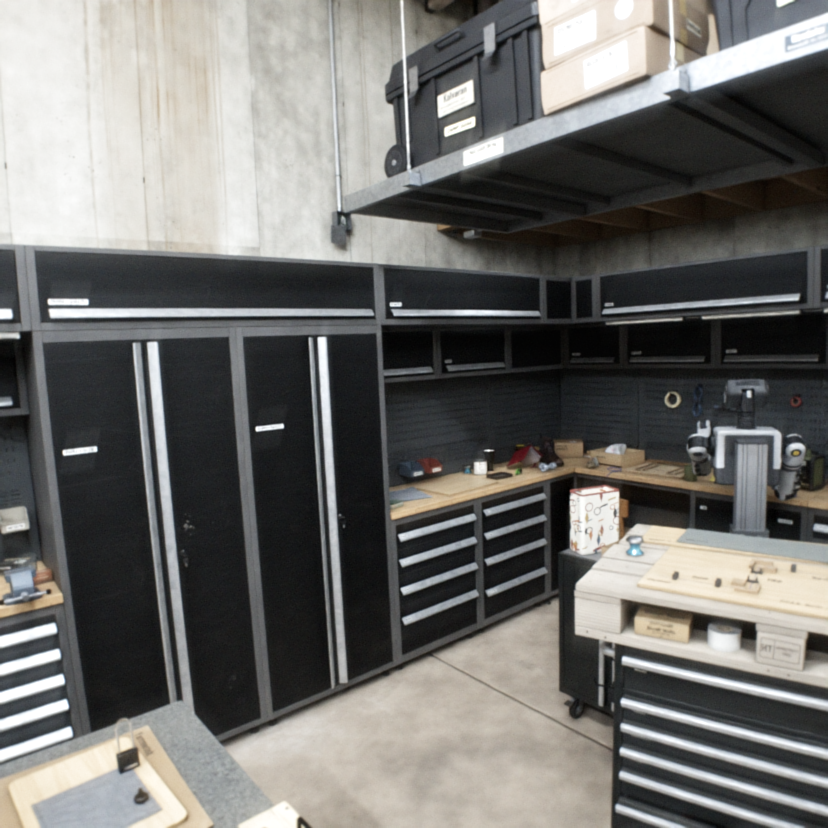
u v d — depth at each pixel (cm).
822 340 335.1
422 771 263.4
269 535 290.4
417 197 286.7
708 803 166.5
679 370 423.7
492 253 458.0
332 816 238.1
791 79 168.8
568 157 241.6
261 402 283.8
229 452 275.3
